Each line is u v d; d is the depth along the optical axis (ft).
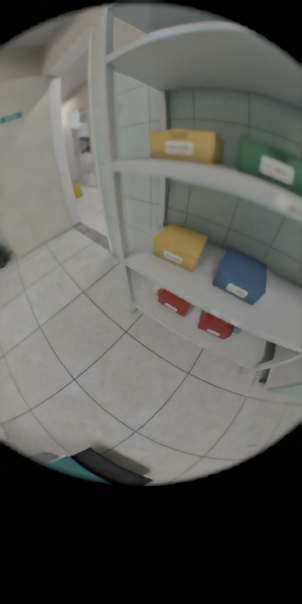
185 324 1.939
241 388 1.022
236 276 1.053
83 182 12.423
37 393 0.986
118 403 1.186
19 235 3.771
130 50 0.257
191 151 0.801
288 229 0.954
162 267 1.537
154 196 2.110
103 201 3.088
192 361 1.753
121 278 3.432
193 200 1.717
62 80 3.732
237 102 0.639
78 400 1.128
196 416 0.837
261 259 1.378
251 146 0.496
